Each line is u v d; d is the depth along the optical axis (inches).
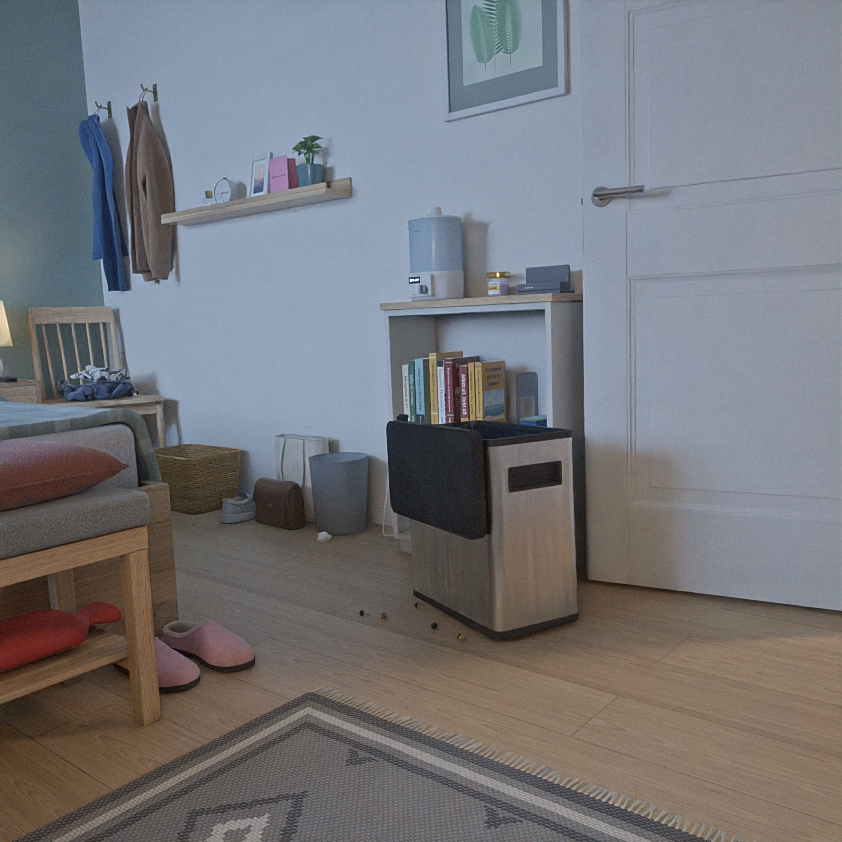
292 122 120.53
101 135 147.42
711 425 80.86
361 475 113.75
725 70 76.09
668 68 78.51
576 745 55.58
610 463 86.21
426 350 105.82
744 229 76.89
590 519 88.11
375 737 57.25
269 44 121.58
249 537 114.44
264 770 53.51
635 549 86.10
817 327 75.12
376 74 109.34
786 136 74.33
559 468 74.78
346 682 66.74
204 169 134.89
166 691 65.71
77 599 71.40
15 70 144.26
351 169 114.27
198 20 131.22
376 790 50.73
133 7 141.80
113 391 142.81
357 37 110.64
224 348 137.35
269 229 126.59
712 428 80.85
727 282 78.63
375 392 116.59
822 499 77.02
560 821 46.91
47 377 151.55
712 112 77.11
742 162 76.40
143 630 59.96
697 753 54.00
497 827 46.57
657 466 84.01
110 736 59.24
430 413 100.09
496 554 72.44
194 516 128.71
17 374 147.26
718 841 44.95
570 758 53.97
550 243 95.86
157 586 77.60
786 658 68.19
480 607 75.00
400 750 55.38
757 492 79.56
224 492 133.29
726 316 78.85
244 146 127.91
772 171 75.27
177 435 149.26
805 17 72.39
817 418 76.11
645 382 83.73
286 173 116.80
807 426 76.61
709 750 54.32
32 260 148.30
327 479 112.17
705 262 78.97
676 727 57.50
